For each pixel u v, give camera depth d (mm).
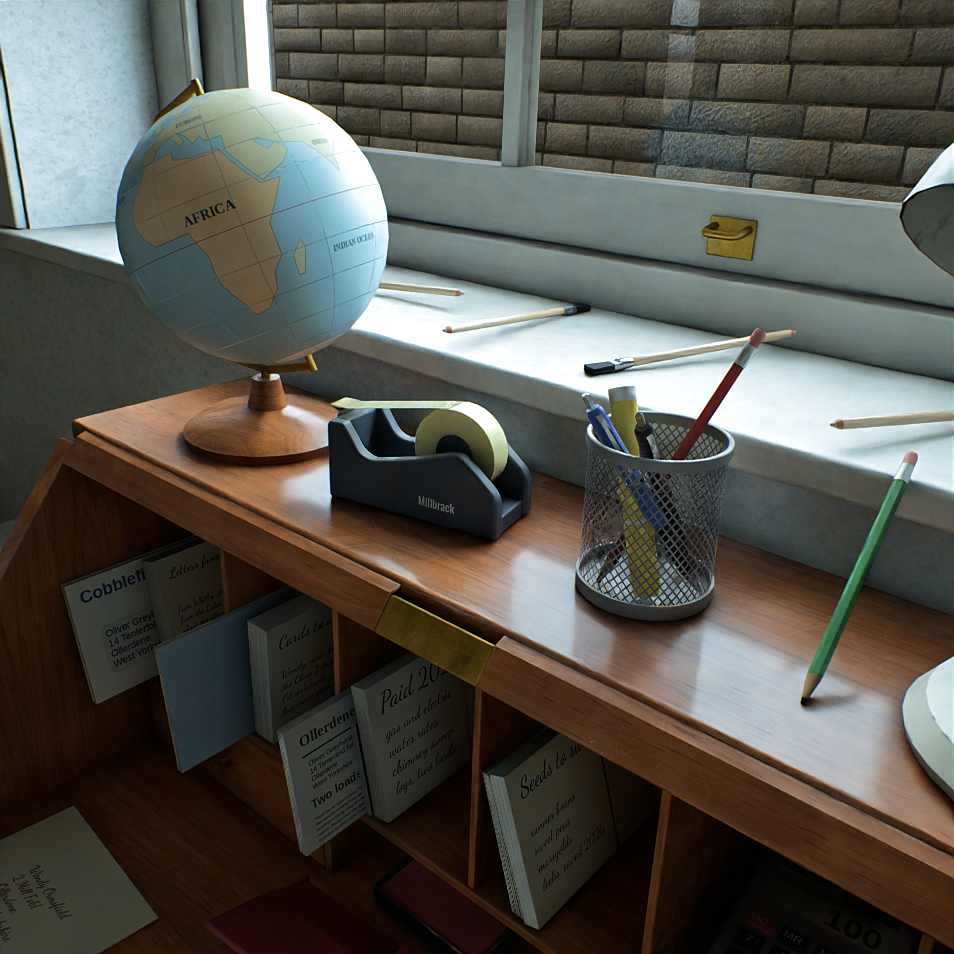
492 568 586
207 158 624
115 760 901
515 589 563
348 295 683
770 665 499
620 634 521
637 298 893
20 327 1323
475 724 606
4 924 729
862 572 504
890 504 528
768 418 636
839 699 474
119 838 812
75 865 783
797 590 573
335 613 674
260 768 810
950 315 728
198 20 1236
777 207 804
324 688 821
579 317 883
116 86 1255
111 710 890
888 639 526
